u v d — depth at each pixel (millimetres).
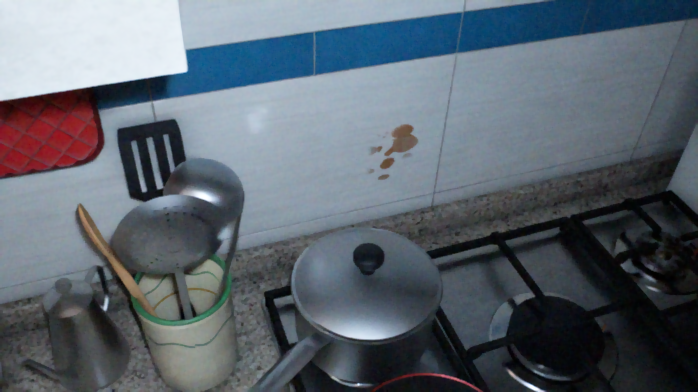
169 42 357
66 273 867
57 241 827
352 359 754
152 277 797
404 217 1018
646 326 925
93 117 690
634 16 921
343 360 760
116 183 801
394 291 761
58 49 338
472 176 1026
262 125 821
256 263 960
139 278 772
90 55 346
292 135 848
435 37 825
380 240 830
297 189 914
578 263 1015
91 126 694
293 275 795
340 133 874
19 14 319
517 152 1026
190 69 735
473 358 843
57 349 790
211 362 794
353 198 965
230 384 840
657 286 980
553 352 858
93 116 689
